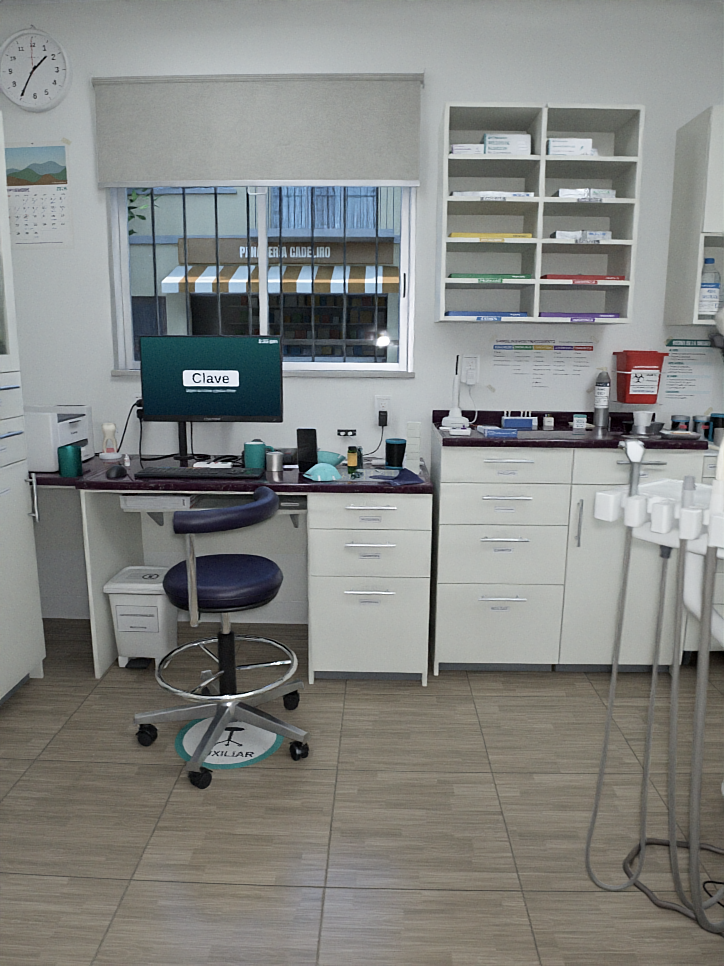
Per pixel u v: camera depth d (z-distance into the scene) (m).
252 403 2.596
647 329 2.759
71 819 1.750
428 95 2.608
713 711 2.301
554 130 2.601
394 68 2.592
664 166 2.636
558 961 1.345
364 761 2.024
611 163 2.411
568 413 2.799
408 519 2.342
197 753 1.885
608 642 2.502
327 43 2.580
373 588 2.393
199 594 1.872
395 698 2.393
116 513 2.664
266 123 2.600
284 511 2.714
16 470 2.280
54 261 2.764
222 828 1.730
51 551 3.008
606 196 2.429
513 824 1.753
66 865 1.589
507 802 1.840
